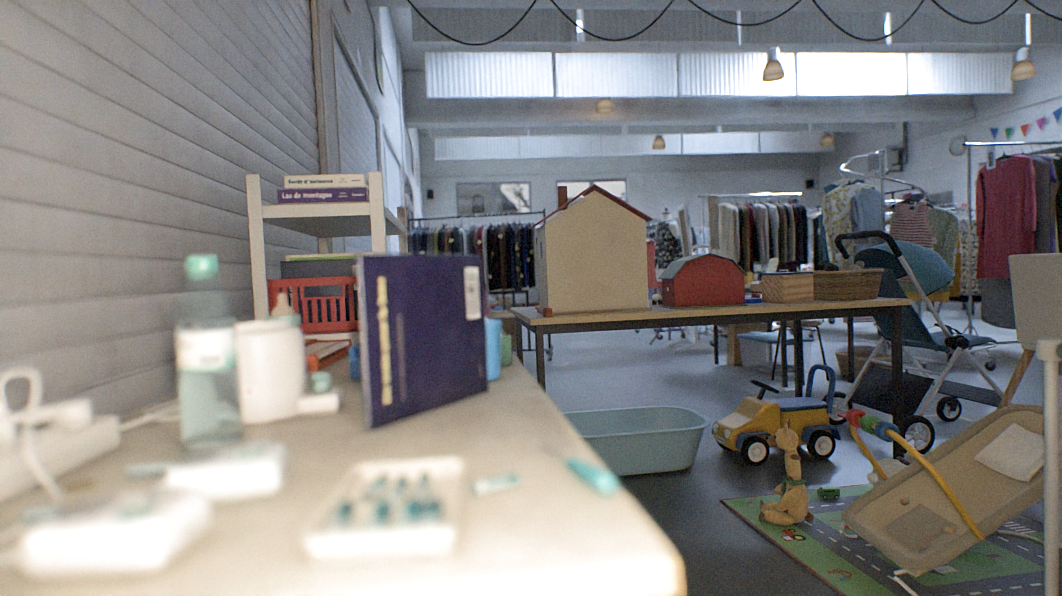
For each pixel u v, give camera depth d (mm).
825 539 1926
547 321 2277
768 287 2589
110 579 370
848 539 1919
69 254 1022
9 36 891
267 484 489
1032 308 2318
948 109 10448
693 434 2587
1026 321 2350
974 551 1807
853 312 2455
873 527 1826
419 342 772
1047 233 4487
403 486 478
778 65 7770
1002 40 7142
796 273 2505
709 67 8788
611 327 2332
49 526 373
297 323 934
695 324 2373
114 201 1145
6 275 857
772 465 2669
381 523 398
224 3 1792
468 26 6380
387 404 721
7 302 874
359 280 695
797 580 1702
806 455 2786
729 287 2471
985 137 10354
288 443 664
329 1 3330
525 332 9009
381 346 714
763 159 14857
